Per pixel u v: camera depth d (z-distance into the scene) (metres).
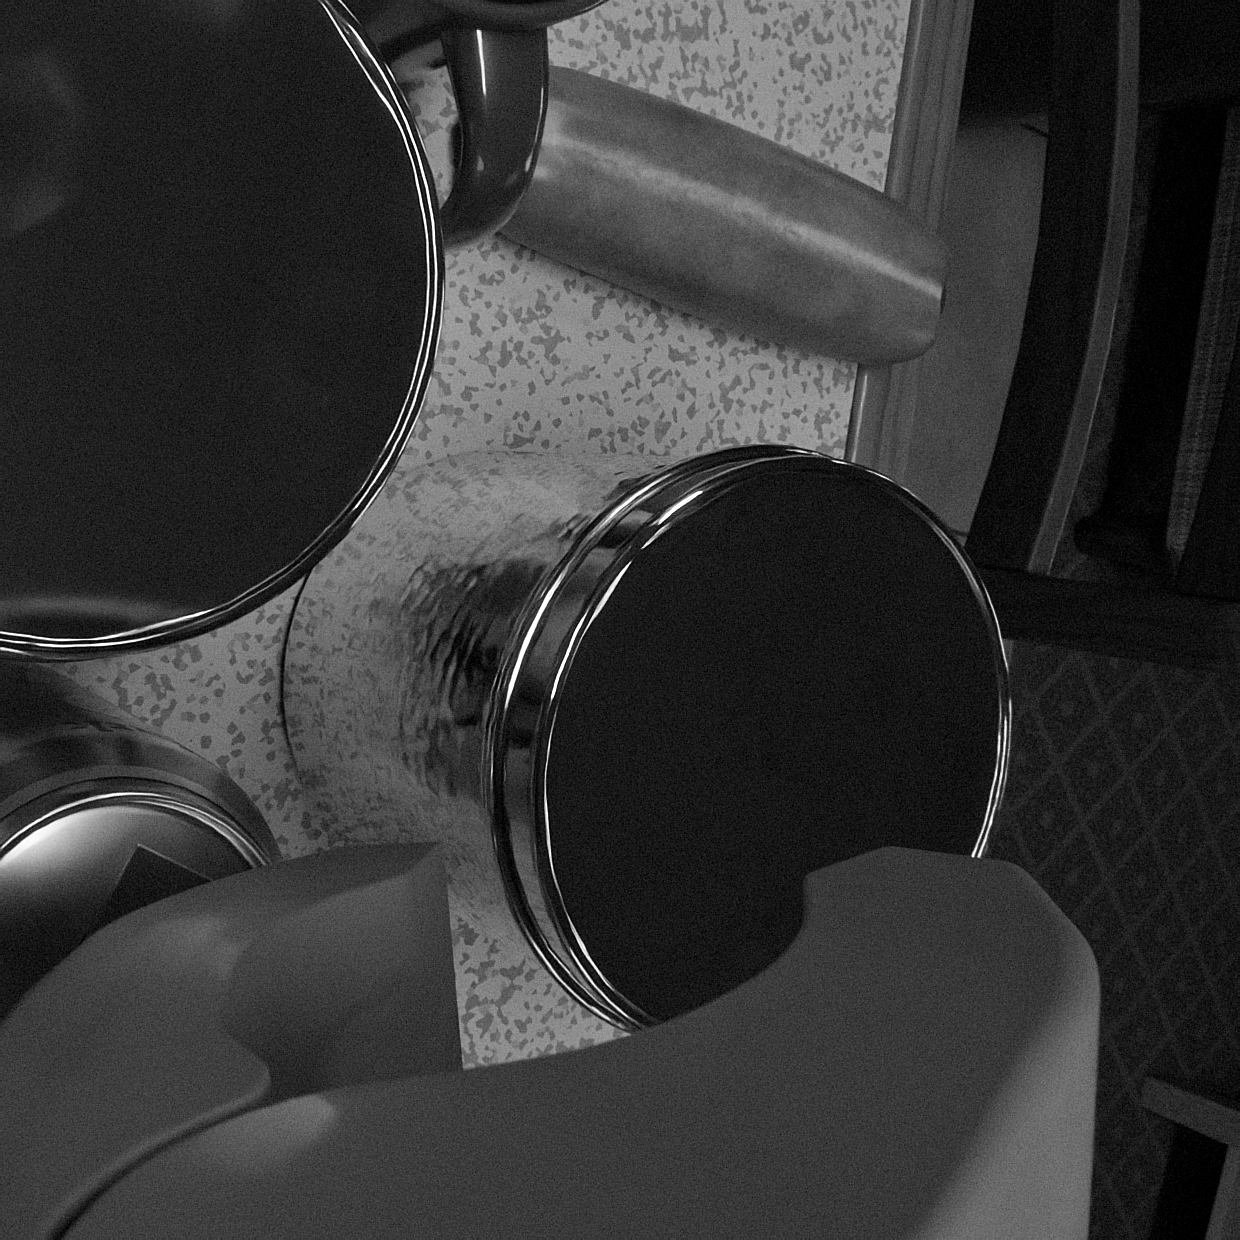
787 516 0.286
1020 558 0.713
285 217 0.232
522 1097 0.104
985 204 1.481
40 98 0.211
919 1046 0.108
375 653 0.323
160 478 0.227
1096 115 0.723
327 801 0.358
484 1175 0.095
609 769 0.272
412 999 0.162
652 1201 0.091
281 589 0.237
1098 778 1.648
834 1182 0.092
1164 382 1.642
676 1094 0.103
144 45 0.218
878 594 0.300
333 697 0.338
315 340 0.237
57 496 0.219
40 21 0.210
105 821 0.228
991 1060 0.105
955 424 1.488
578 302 0.398
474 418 0.386
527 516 0.306
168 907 0.146
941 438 1.480
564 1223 0.089
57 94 0.213
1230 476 0.655
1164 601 0.650
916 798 0.311
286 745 0.370
